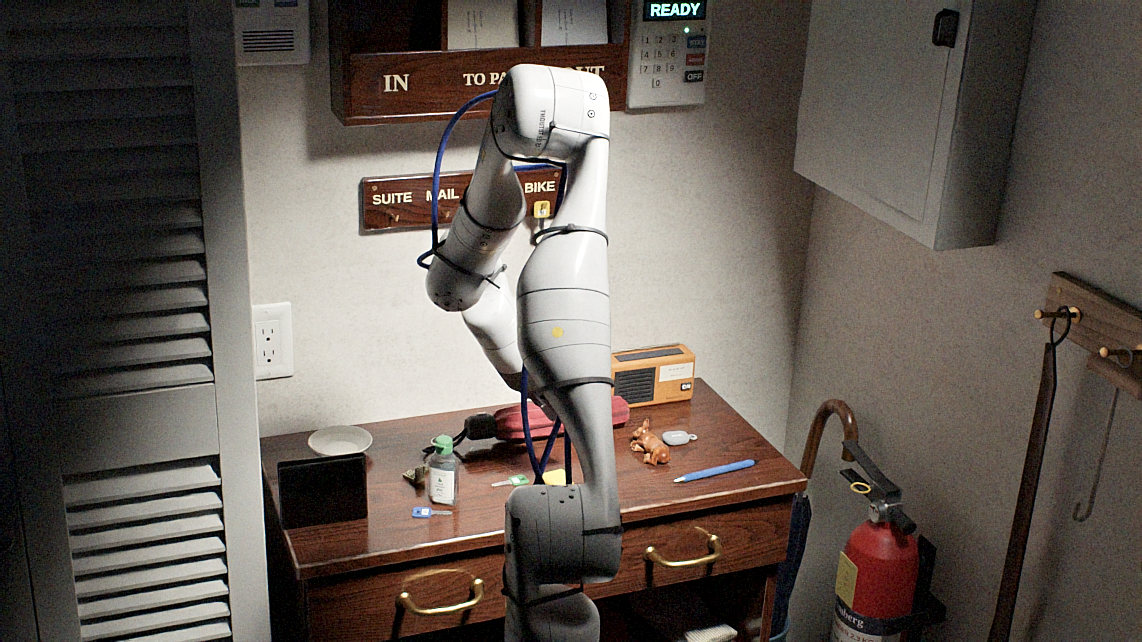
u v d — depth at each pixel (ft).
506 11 5.899
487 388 6.719
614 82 6.015
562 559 3.909
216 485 5.074
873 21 5.790
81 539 4.931
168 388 4.815
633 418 6.617
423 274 6.342
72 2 4.229
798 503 7.079
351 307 6.269
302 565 5.322
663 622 6.812
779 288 7.155
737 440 6.452
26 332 4.537
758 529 6.205
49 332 4.592
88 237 4.535
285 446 6.203
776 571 6.442
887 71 5.733
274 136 5.819
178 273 4.667
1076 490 5.375
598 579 3.982
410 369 6.514
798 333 7.310
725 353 7.189
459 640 6.750
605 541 3.921
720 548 6.044
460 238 4.885
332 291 6.202
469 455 6.201
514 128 4.237
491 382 6.714
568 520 3.915
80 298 4.595
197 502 5.039
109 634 5.109
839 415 6.680
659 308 6.918
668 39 6.251
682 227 6.778
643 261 6.770
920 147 5.572
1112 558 5.225
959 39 5.267
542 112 4.213
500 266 5.290
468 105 4.743
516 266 6.511
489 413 6.599
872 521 6.234
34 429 4.679
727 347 7.179
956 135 5.384
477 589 5.666
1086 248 5.175
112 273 4.592
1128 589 5.161
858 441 6.858
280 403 6.325
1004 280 5.650
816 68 6.259
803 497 7.169
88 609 5.046
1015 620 5.826
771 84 6.647
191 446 4.925
